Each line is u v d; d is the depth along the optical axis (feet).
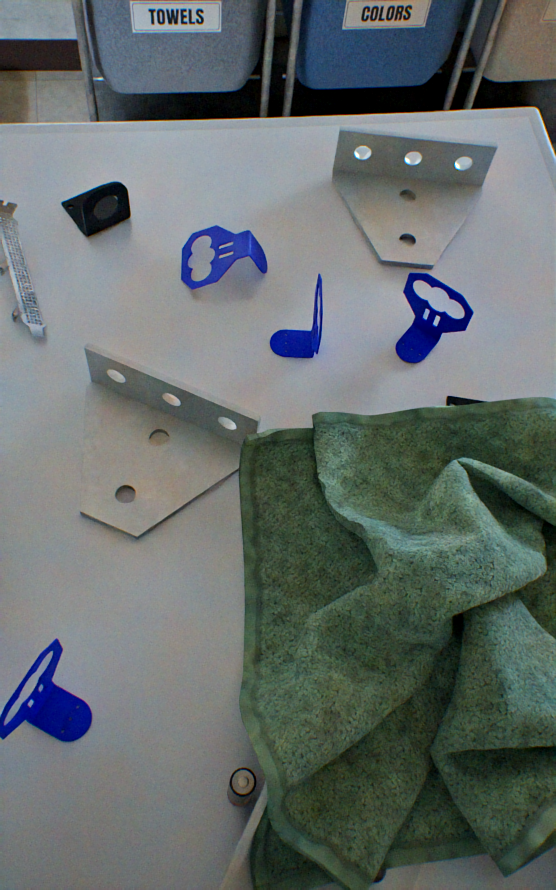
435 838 1.606
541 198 2.444
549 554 1.876
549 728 1.559
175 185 2.355
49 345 2.080
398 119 2.559
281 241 2.294
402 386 2.108
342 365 2.123
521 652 1.659
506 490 1.823
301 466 1.960
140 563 1.840
